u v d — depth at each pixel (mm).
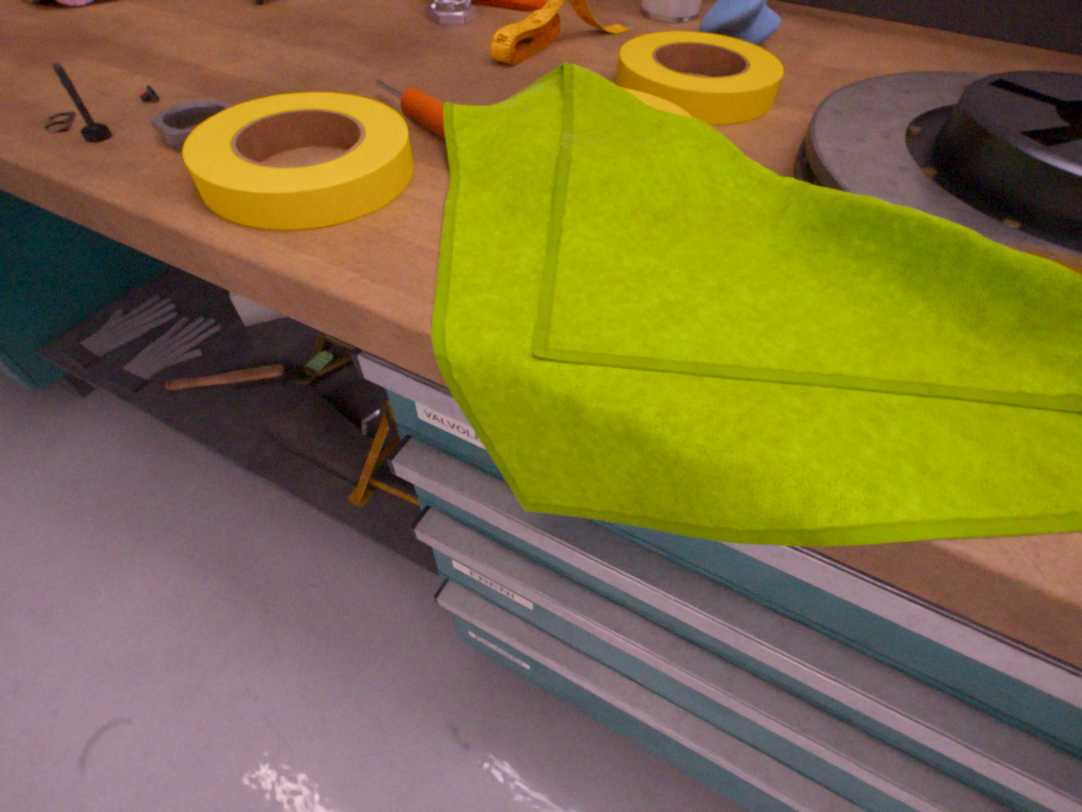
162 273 1423
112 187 349
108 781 886
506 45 481
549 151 341
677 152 344
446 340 271
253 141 363
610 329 275
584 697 806
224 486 1233
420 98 402
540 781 906
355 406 1168
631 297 292
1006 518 217
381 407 864
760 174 349
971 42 585
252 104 376
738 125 437
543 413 265
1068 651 217
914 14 608
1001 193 314
